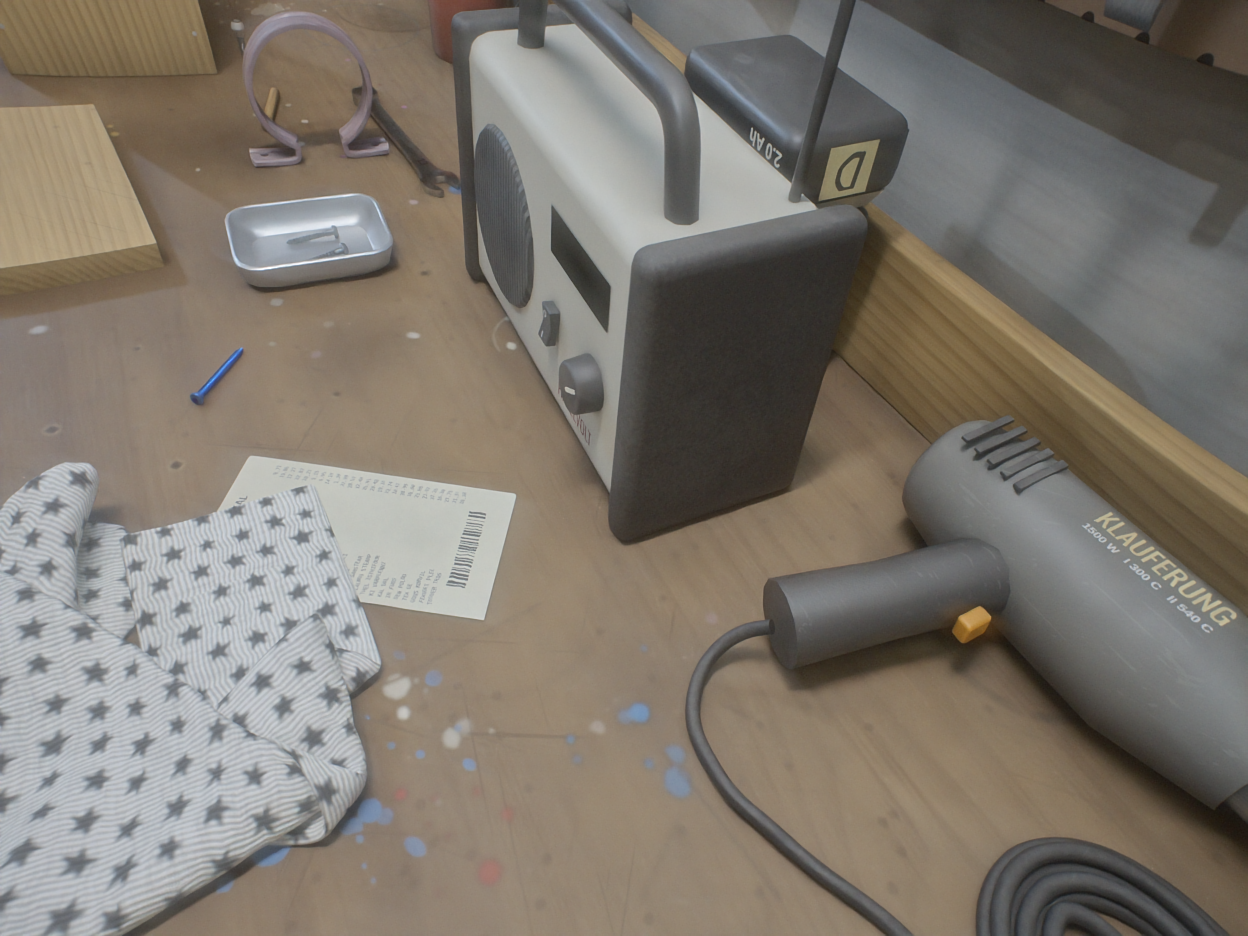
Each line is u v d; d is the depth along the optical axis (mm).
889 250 499
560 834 339
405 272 588
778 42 493
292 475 454
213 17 838
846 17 333
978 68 474
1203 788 343
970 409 477
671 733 371
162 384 493
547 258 448
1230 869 357
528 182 447
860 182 448
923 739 380
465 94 502
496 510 448
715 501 448
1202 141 391
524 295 490
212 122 703
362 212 617
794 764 367
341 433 479
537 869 330
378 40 843
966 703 394
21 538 382
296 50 810
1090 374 424
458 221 638
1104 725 364
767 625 377
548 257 446
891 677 400
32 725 349
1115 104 417
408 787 347
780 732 376
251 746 325
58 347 507
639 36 369
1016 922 323
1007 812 361
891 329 514
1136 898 332
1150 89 404
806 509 468
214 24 828
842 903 331
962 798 363
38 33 704
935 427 504
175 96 725
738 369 389
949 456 415
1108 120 421
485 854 332
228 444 466
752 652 402
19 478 440
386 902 318
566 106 430
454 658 388
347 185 658
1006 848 351
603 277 384
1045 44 439
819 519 463
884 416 526
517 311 520
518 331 528
